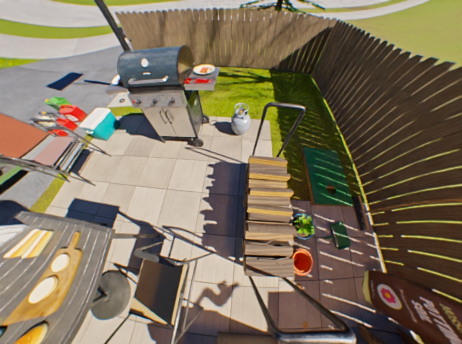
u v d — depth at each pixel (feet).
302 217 3.941
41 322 1.655
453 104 2.787
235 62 9.870
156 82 3.480
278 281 3.830
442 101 2.915
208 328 3.205
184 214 4.782
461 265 2.573
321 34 7.338
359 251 4.136
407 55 3.586
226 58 9.628
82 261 2.017
